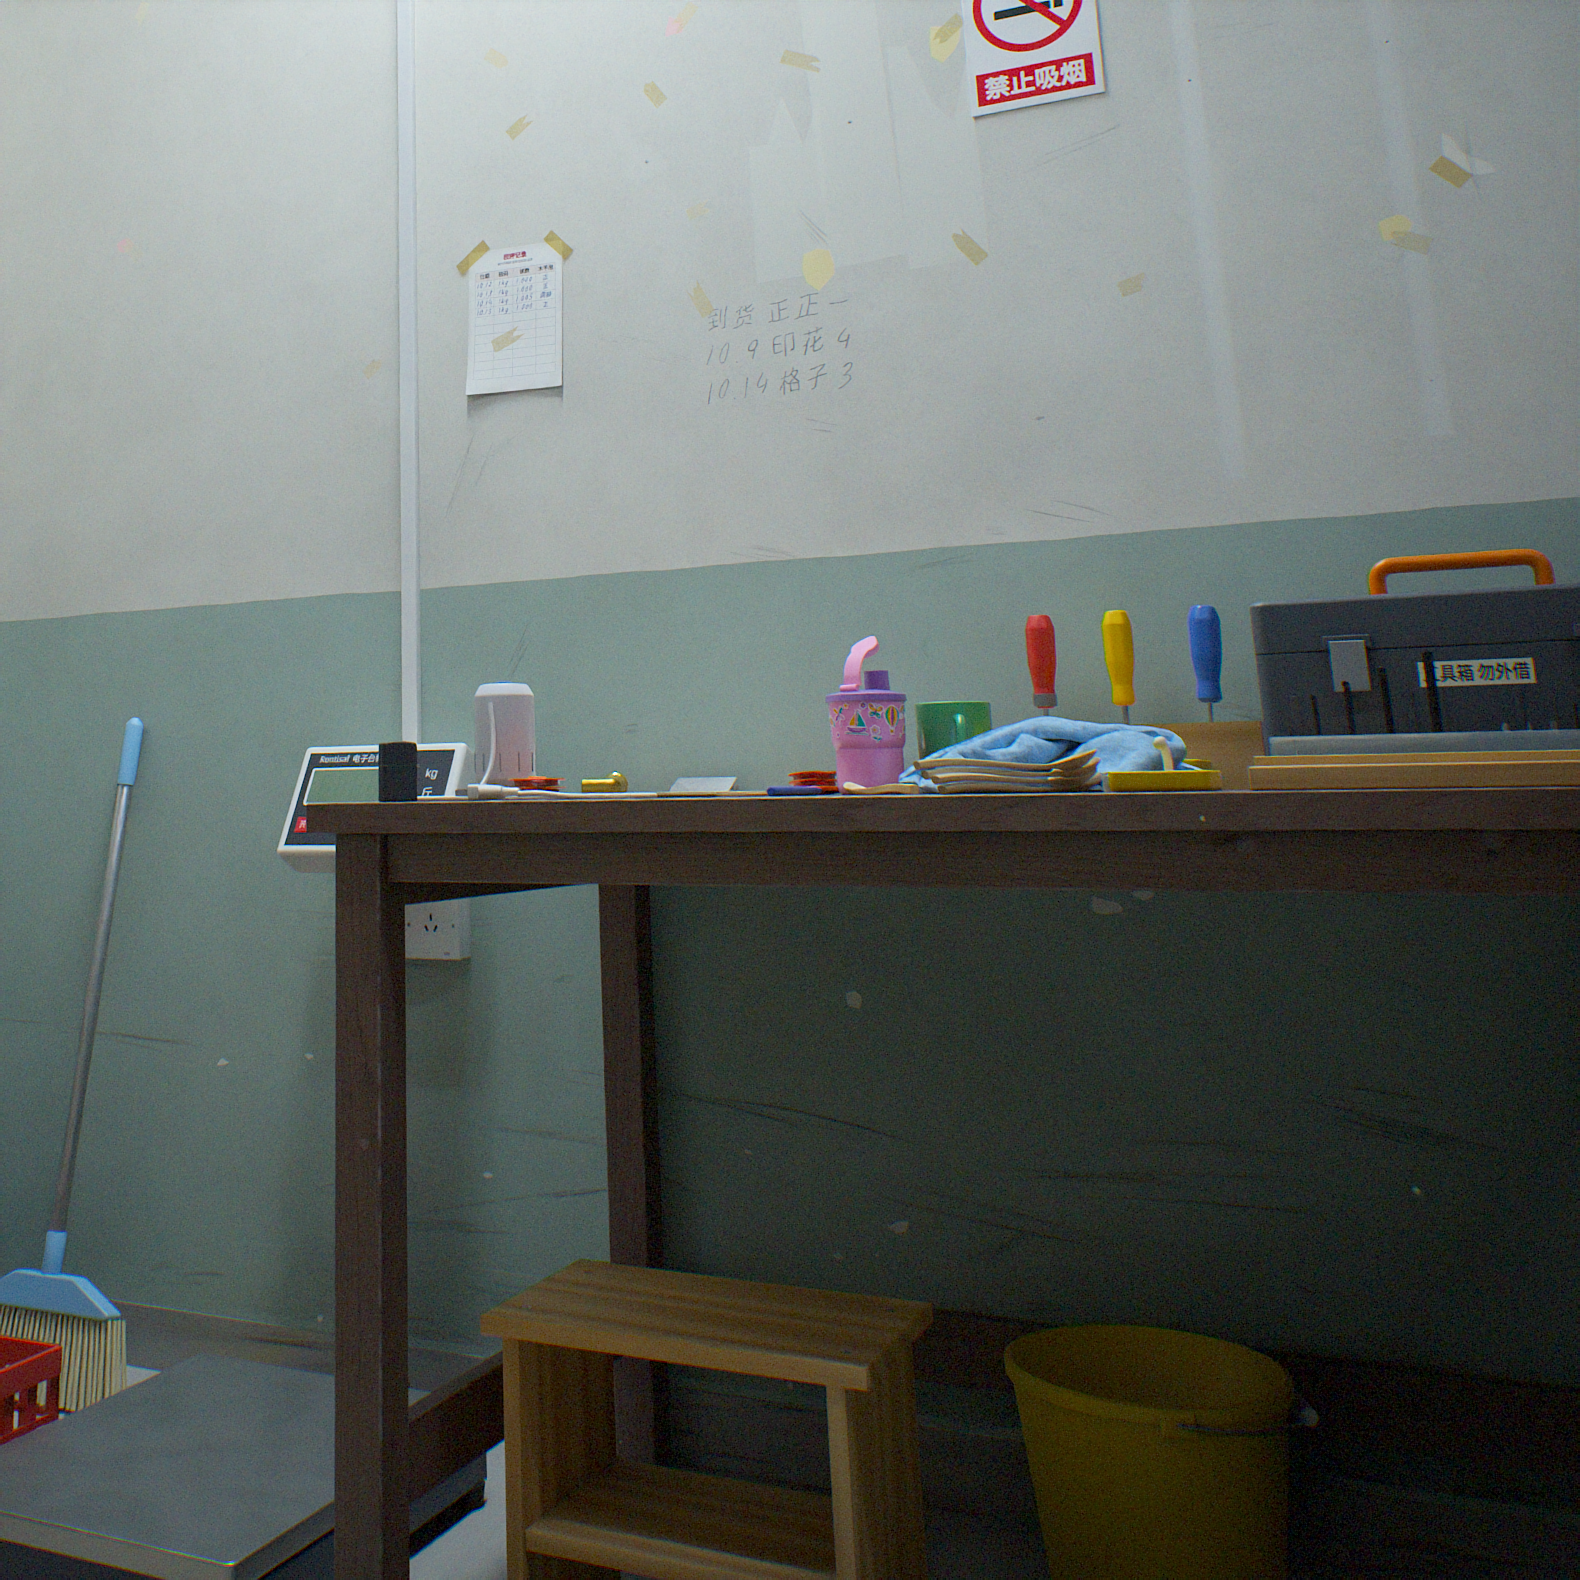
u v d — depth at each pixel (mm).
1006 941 2001
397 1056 1634
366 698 2471
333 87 2712
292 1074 2412
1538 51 1915
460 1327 2225
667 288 2369
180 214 2812
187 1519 1666
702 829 1482
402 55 2642
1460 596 1591
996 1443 1904
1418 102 1963
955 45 2237
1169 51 2107
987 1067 1985
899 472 2166
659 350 2356
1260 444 1974
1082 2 2168
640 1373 2034
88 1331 2282
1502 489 1851
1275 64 2045
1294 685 1642
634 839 1544
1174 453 2016
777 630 2202
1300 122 2020
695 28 2425
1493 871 1234
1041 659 1970
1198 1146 1869
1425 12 1978
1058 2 2183
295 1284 2348
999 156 2183
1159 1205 1876
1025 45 2192
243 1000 2472
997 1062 1981
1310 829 1264
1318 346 1964
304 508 2585
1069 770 1499
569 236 2458
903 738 1862
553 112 2510
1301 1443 1774
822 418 2228
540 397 2430
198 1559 1581
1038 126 2166
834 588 2177
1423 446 1895
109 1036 2570
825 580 2185
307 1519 1667
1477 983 1777
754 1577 1467
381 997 1622
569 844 1573
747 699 2204
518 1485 1572
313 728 2504
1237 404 1993
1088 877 1360
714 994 2151
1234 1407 1552
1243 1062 1864
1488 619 1577
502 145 2541
